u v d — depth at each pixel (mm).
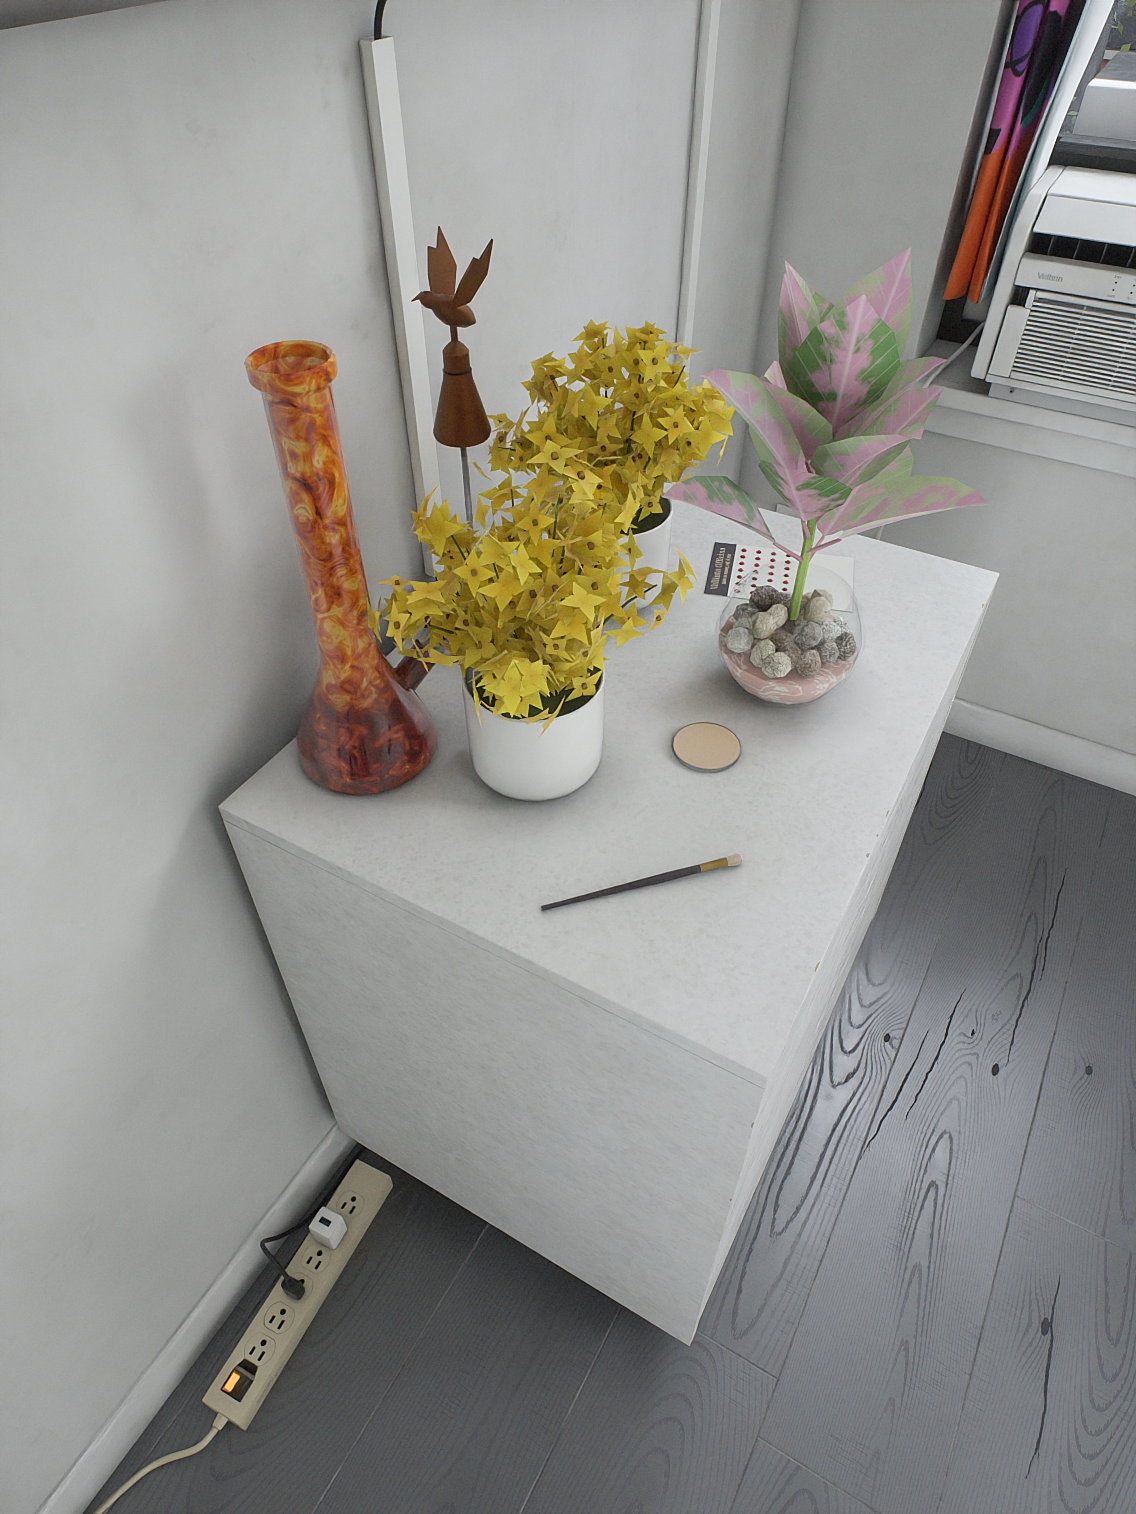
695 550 1065
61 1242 859
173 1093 927
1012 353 1378
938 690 897
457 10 754
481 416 814
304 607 844
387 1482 1055
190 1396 1113
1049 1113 1347
